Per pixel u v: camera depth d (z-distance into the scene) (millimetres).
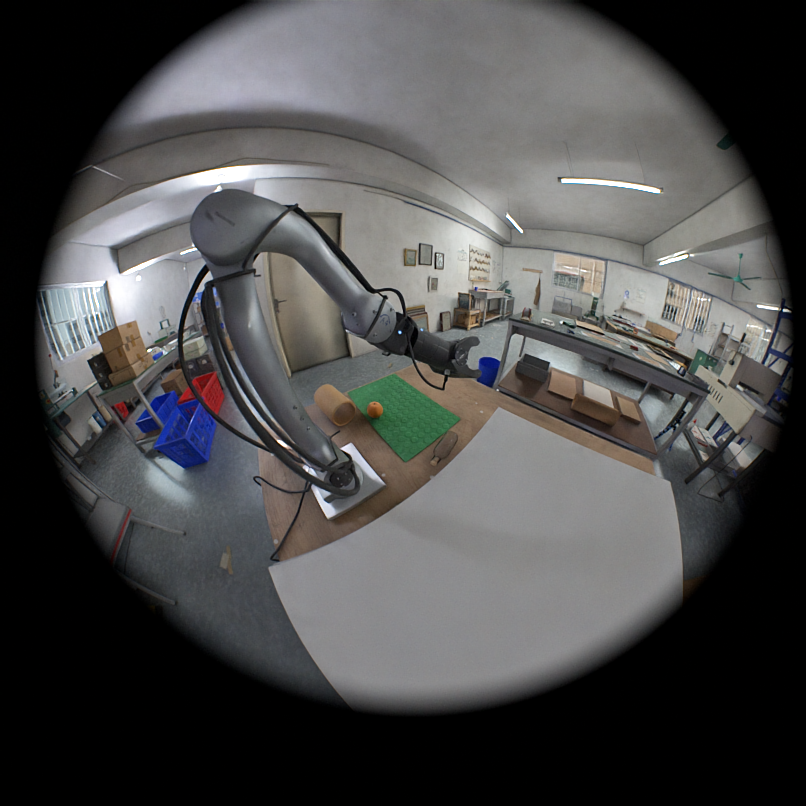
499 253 4696
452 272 3362
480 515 156
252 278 112
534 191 1812
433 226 2649
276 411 141
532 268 4265
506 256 4816
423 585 58
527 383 1490
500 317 4592
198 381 923
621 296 2220
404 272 2583
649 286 1399
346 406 480
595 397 1017
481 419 456
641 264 1442
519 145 872
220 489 345
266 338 129
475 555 94
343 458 210
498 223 3660
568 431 336
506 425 336
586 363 2021
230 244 66
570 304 3596
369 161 1273
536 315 1458
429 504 186
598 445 244
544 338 1180
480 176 1846
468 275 3788
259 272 1245
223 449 635
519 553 77
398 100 486
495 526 132
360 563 84
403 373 711
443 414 484
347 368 2129
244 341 105
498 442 294
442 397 565
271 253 1324
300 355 1946
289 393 157
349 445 351
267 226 87
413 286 2793
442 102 499
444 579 65
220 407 1024
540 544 77
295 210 119
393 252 2332
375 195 1789
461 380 658
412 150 1340
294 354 1883
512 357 2400
